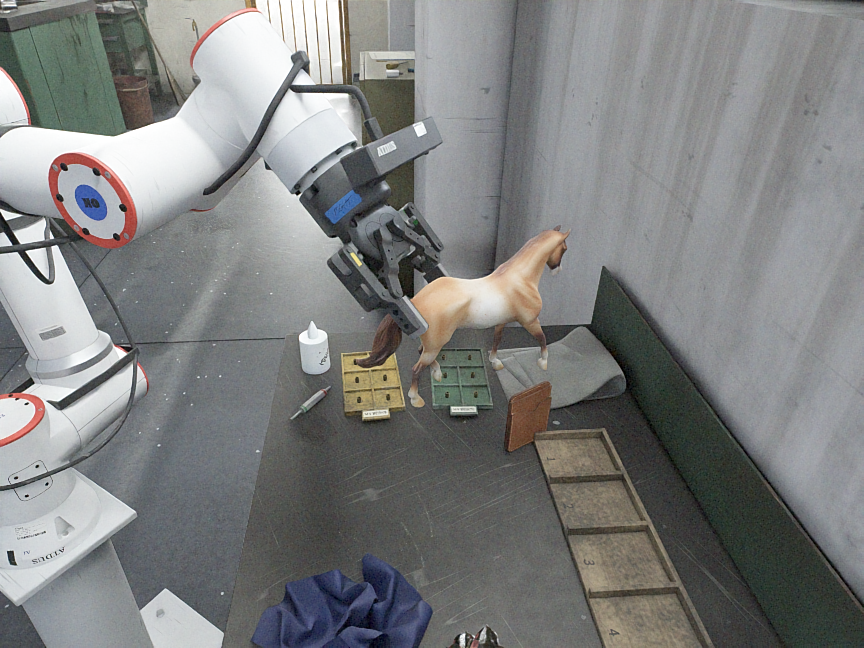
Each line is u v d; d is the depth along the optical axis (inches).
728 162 27.73
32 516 33.05
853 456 21.12
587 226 46.05
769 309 25.19
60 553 34.41
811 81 22.53
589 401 35.96
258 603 24.75
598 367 36.47
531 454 32.14
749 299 26.48
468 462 31.56
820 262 22.29
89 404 34.95
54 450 33.00
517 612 24.57
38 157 19.61
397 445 32.55
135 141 19.57
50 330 33.30
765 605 24.78
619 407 35.55
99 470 72.85
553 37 53.13
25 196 20.22
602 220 43.00
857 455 20.94
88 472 72.57
